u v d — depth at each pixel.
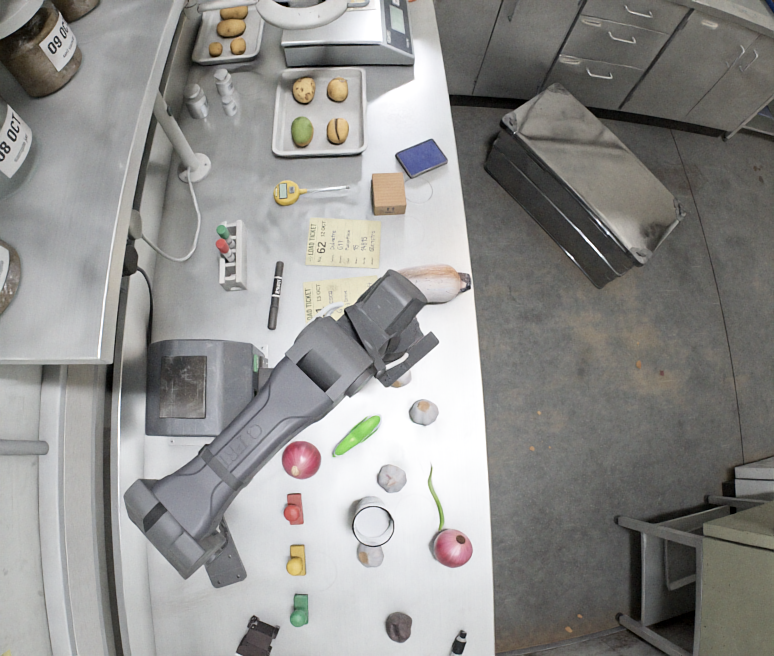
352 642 0.706
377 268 0.883
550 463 1.685
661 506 1.658
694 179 2.094
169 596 0.703
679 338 1.853
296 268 0.875
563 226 1.809
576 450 1.703
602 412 1.748
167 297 0.845
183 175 0.905
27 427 0.480
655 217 1.601
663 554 1.447
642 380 1.792
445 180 0.945
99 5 0.397
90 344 0.304
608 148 1.668
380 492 0.780
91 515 0.556
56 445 0.501
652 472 1.694
